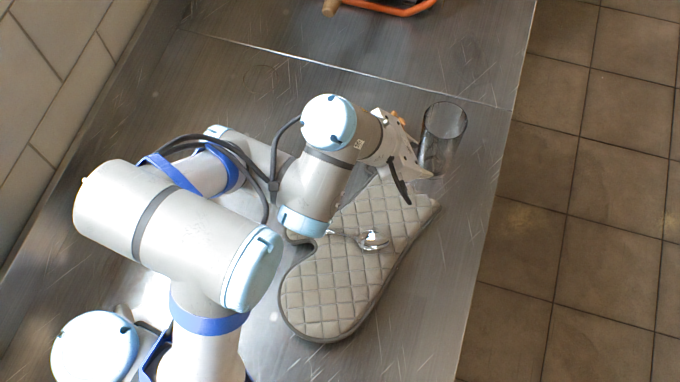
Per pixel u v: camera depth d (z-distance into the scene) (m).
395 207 0.901
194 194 0.504
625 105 2.041
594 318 1.735
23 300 0.847
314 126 0.648
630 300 1.757
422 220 0.894
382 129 0.715
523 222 1.862
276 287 0.877
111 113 0.940
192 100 1.015
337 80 1.031
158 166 0.539
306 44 1.064
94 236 0.495
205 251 0.463
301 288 0.831
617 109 2.035
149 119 0.999
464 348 1.700
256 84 1.028
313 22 1.085
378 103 1.011
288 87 1.025
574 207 1.883
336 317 0.810
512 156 1.960
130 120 0.998
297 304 0.819
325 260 0.854
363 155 0.706
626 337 1.712
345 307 0.817
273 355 0.836
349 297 0.825
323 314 0.812
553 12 2.214
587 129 2.002
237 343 0.564
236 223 0.480
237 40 1.068
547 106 2.041
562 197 1.897
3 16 0.687
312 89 1.023
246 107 1.008
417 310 0.862
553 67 2.109
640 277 1.786
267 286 0.513
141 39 0.968
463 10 1.095
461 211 0.927
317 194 0.664
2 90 0.715
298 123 0.995
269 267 0.493
